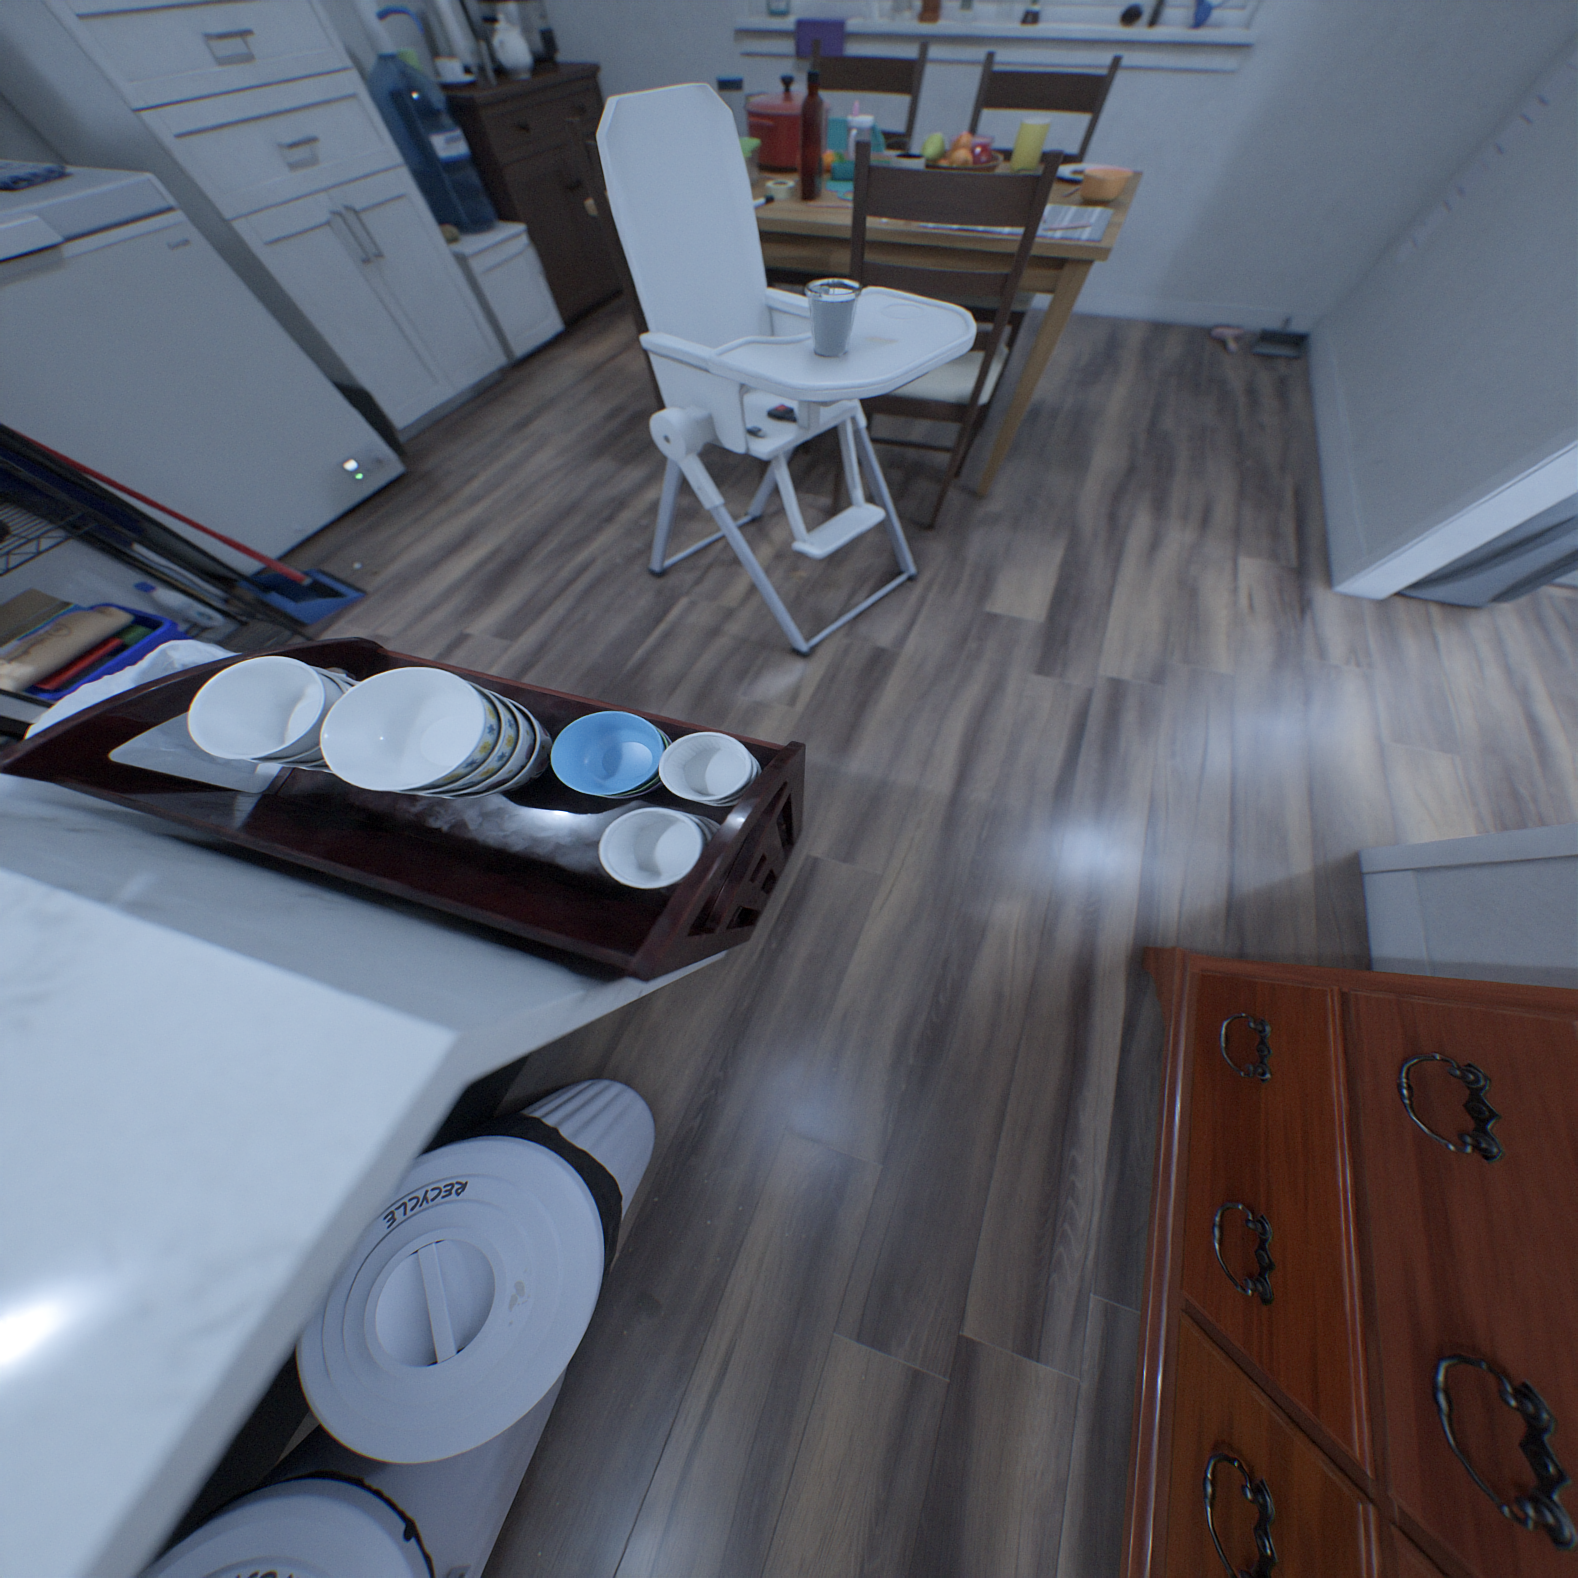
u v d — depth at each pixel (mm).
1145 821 1195
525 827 583
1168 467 1926
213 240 1423
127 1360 164
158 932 231
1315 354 2323
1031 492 1850
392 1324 513
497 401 2204
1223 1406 586
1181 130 2014
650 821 453
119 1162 189
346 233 1582
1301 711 1352
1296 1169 618
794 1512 688
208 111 1262
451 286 1912
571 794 590
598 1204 589
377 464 1805
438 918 435
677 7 2069
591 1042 971
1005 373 2307
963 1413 732
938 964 1038
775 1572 664
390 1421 482
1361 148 1940
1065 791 1236
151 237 1186
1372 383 1855
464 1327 517
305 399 1556
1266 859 1147
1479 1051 509
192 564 1589
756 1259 816
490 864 548
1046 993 1010
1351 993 642
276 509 1601
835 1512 688
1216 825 1189
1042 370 1403
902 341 859
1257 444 2002
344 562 1676
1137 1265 810
